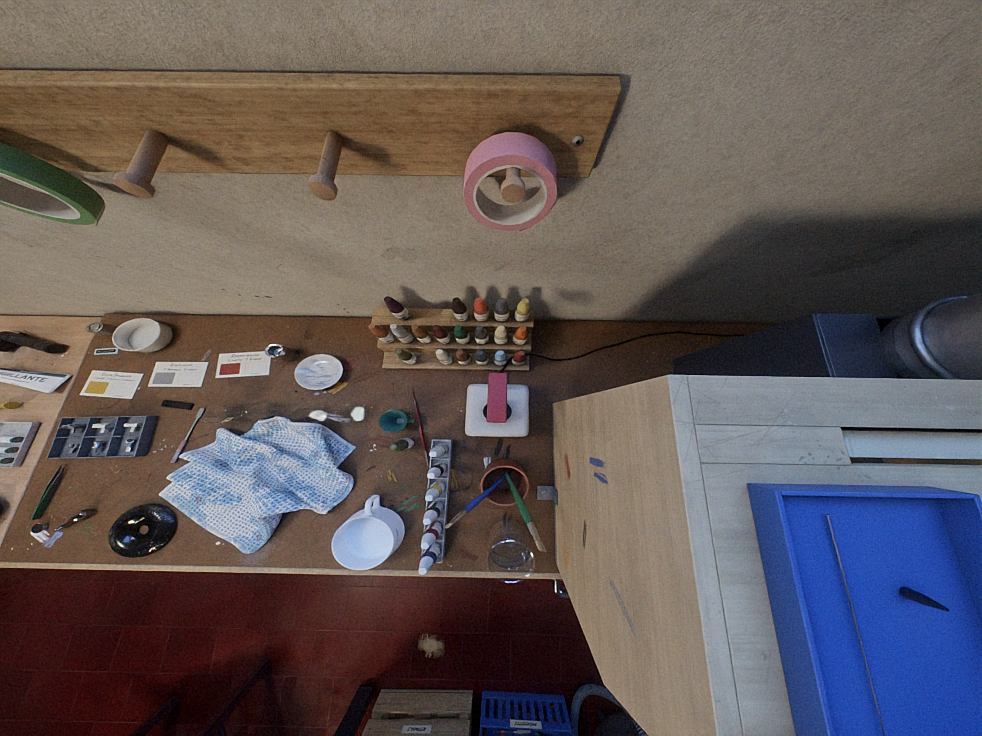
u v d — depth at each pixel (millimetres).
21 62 160
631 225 286
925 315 223
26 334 564
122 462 489
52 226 304
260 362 536
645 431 185
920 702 120
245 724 1016
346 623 1098
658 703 162
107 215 285
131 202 267
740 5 133
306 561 448
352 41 149
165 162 206
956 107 175
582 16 138
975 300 204
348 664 1063
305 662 1065
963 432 171
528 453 492
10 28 146
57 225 302
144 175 176
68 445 494
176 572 1145
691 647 136
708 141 199
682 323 558
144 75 159
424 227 295
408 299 479
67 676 1054
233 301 501
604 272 379
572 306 497
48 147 196
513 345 498
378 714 960
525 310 422
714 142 199
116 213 282
